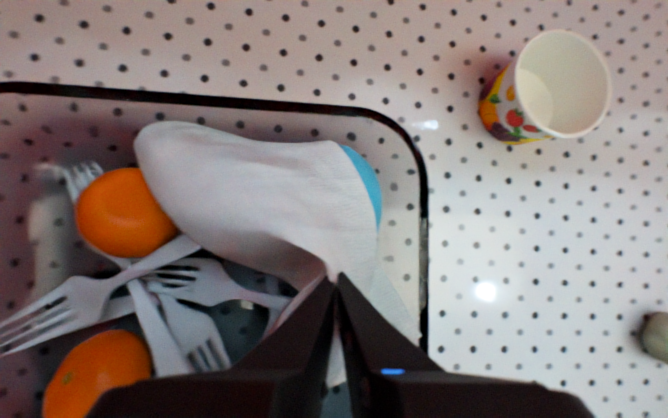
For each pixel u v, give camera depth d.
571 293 0.260
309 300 0.098
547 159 0.263
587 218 0.266
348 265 0.126
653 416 0.267
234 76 0.227
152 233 0.169
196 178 0.140
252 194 0.128
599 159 0.271
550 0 0.271
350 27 0.242
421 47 0.251
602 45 0.277
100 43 0.214
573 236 0.263
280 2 0.235
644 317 0.270
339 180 0.157
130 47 0.217
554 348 0.255
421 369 0.067
